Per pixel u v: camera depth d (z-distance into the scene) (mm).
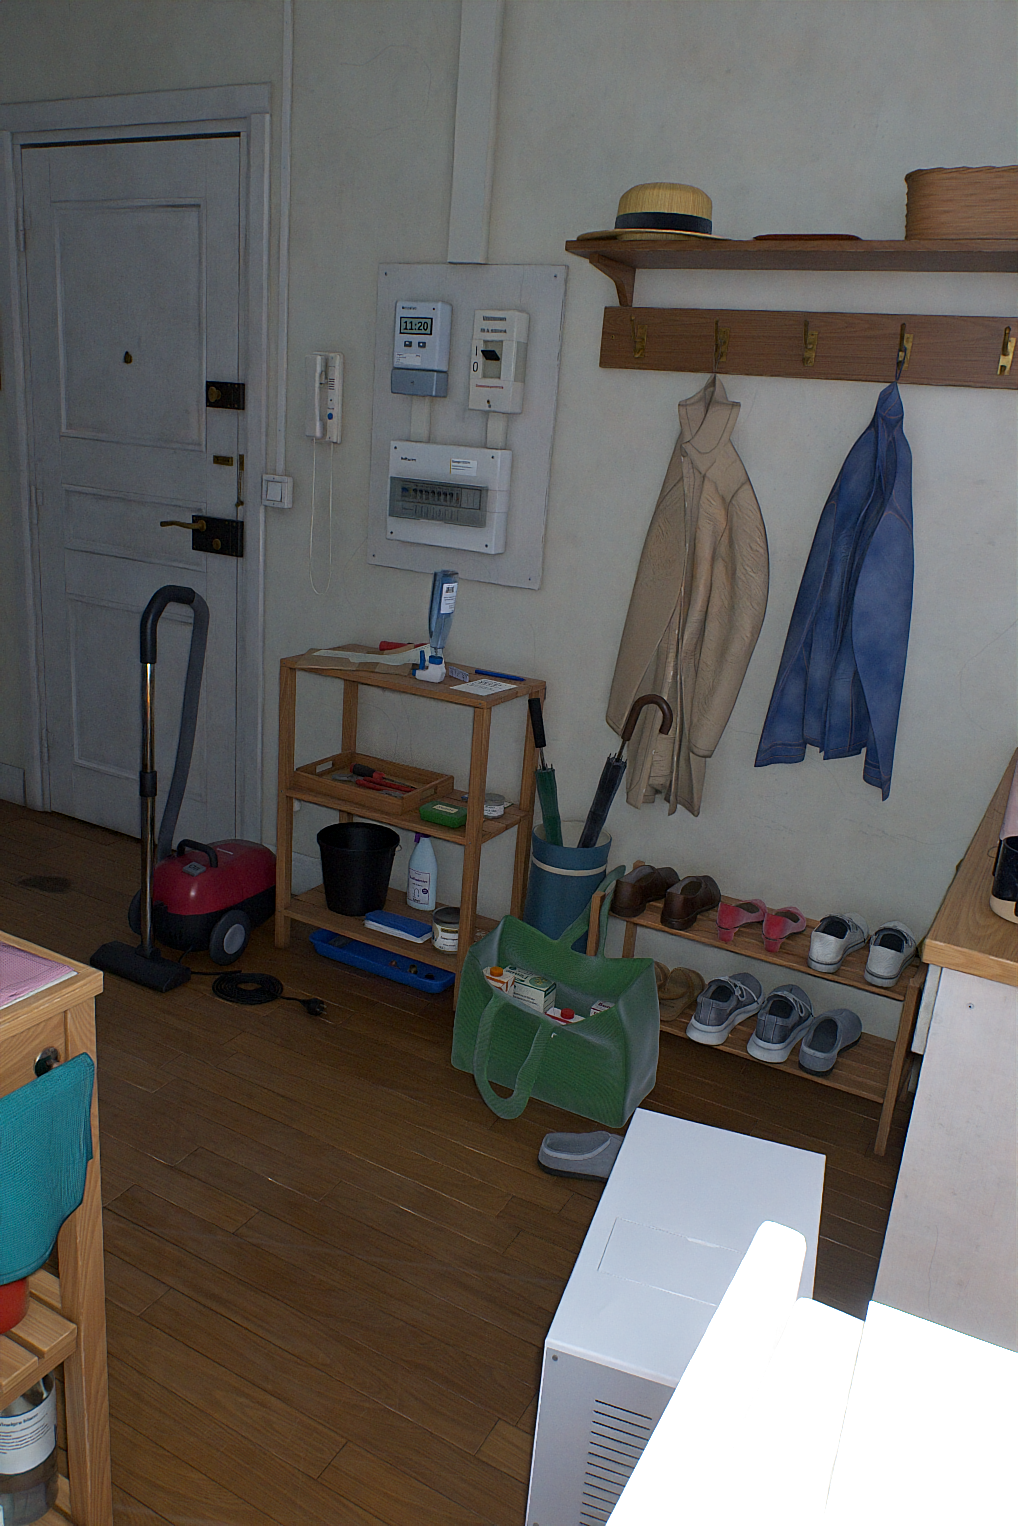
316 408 2916
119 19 3010
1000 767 2355
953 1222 1457
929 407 2267
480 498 2720
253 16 2812
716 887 2652
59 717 3757
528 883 2797
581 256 2376
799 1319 187
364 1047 2611
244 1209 2056
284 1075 2476
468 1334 1816
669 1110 2462
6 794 3962
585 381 2606
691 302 2449
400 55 2647
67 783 3813
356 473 2968
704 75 2333
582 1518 1212
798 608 2334
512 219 2604
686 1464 145
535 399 2659
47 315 3376
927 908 2496
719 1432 151
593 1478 1193
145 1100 2350
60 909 3177
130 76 3034
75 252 3271
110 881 3384
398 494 2829
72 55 3113
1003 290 2159
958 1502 145
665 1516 138
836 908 2597
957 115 2131
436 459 2754
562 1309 1205
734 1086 2574
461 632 2921
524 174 2566
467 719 2973
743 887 2698
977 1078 1399
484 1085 2382
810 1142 2390
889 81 2173
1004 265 2072
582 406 2623
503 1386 1723
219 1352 1743
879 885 2537
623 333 2517
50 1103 1058
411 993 2871
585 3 2416
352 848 3123
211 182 2984
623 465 2607
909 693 2411
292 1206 2074
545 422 2660
